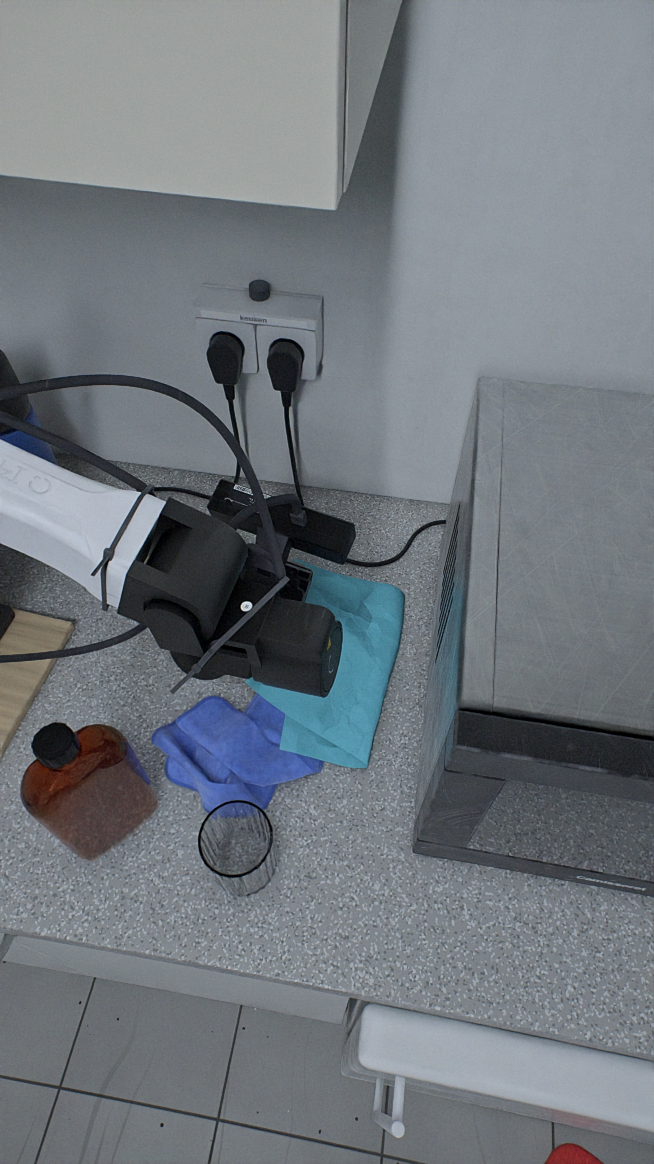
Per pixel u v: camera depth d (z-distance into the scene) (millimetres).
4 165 353
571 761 470
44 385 468
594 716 486
